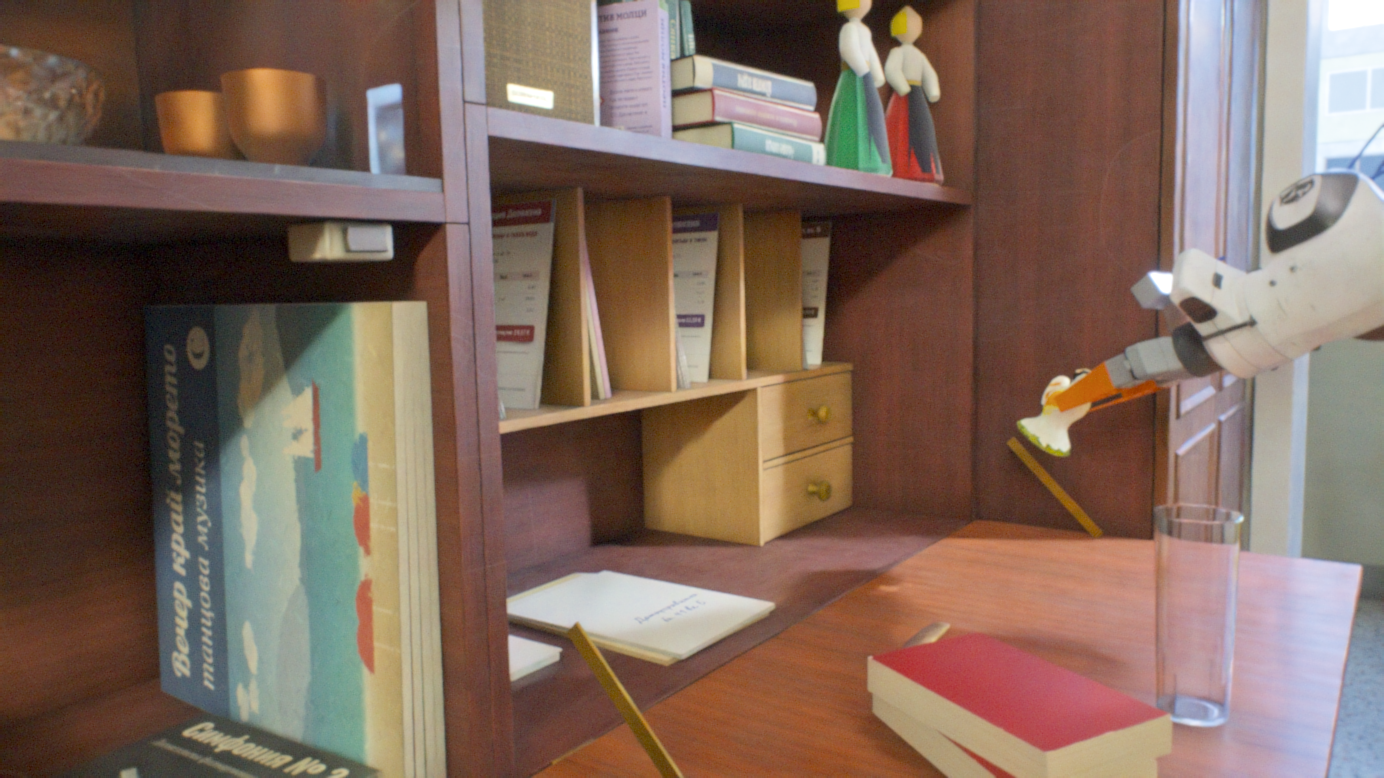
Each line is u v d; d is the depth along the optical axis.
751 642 0.921
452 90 0.602
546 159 0.752
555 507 1.223
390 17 0.614
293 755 0.647
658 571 1.158
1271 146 1.732
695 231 1.229
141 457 0.819
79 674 0.787
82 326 0.778
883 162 1.149
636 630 0.933
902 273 1.387
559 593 1.052
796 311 1.325
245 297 0.742
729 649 0.904
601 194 1.043
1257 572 1.099
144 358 0.818
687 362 1.223
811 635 0.935
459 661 0.634
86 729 0.738
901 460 1.415
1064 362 1.287
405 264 0.628
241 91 0.573
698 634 0.918
